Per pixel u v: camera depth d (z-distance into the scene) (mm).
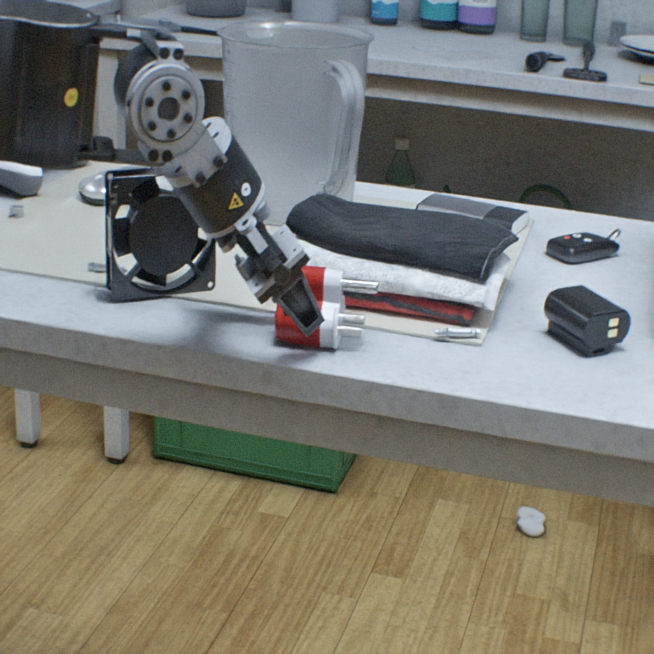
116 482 2477
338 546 2299
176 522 2350
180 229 1028
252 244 893
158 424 2546
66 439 2634
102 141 873
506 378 924
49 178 1363
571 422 876
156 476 2508
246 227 878
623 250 1219
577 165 2529
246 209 891
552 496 2501
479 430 899
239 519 2371
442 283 1008
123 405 1006
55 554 2225
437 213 1110
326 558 2260
